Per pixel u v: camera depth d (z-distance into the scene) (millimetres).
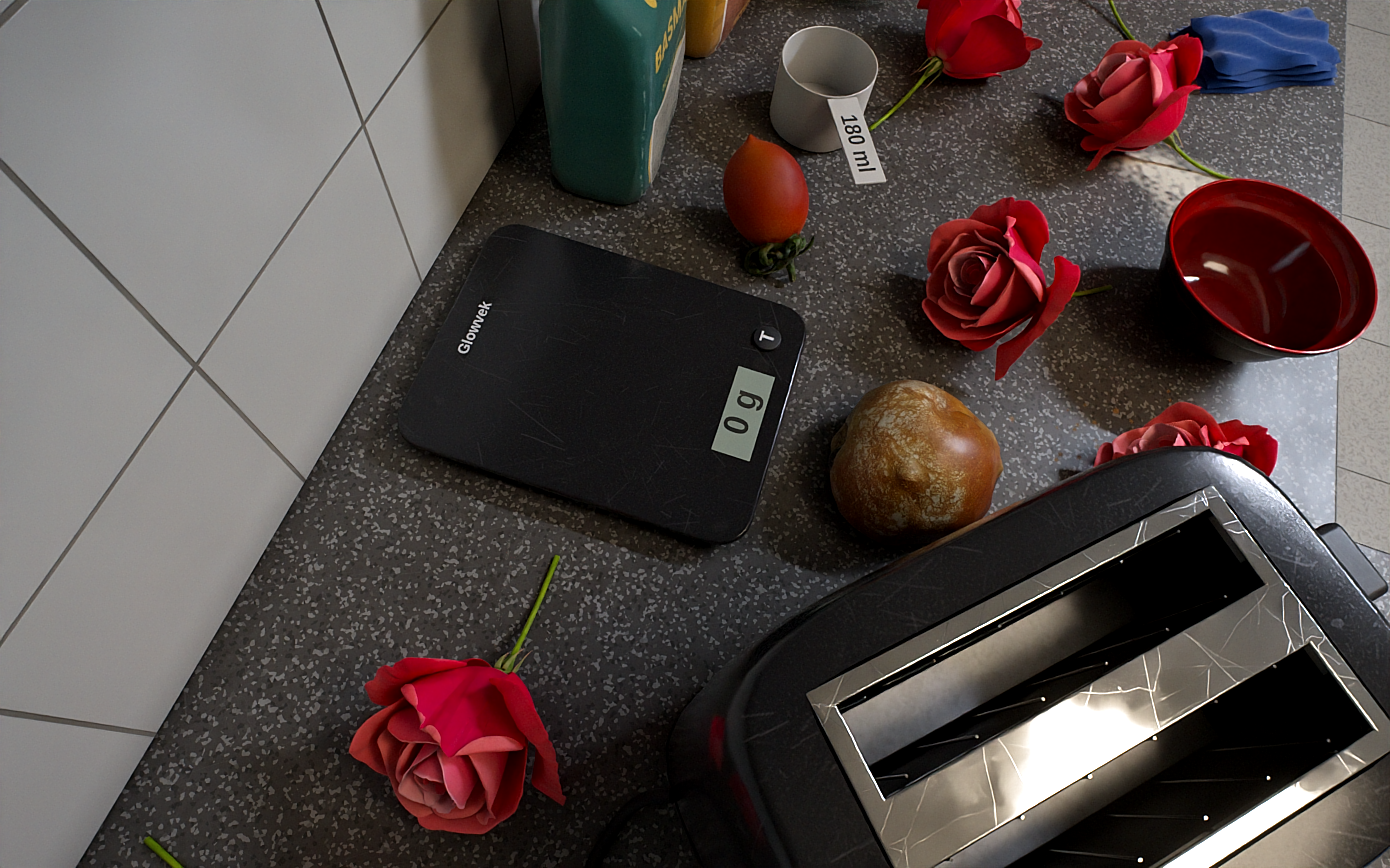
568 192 587
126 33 273
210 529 411
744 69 649
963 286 529
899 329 563
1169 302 547
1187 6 721
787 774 265
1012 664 356
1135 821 315
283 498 469
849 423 495
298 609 458
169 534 381
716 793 289
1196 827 278
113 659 373
